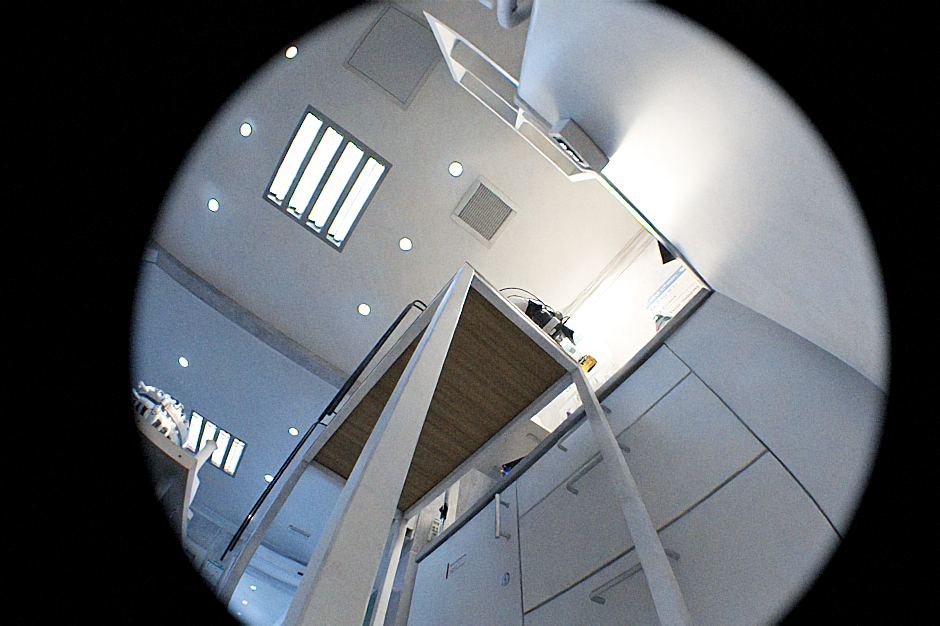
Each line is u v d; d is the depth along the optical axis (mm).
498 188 1971
